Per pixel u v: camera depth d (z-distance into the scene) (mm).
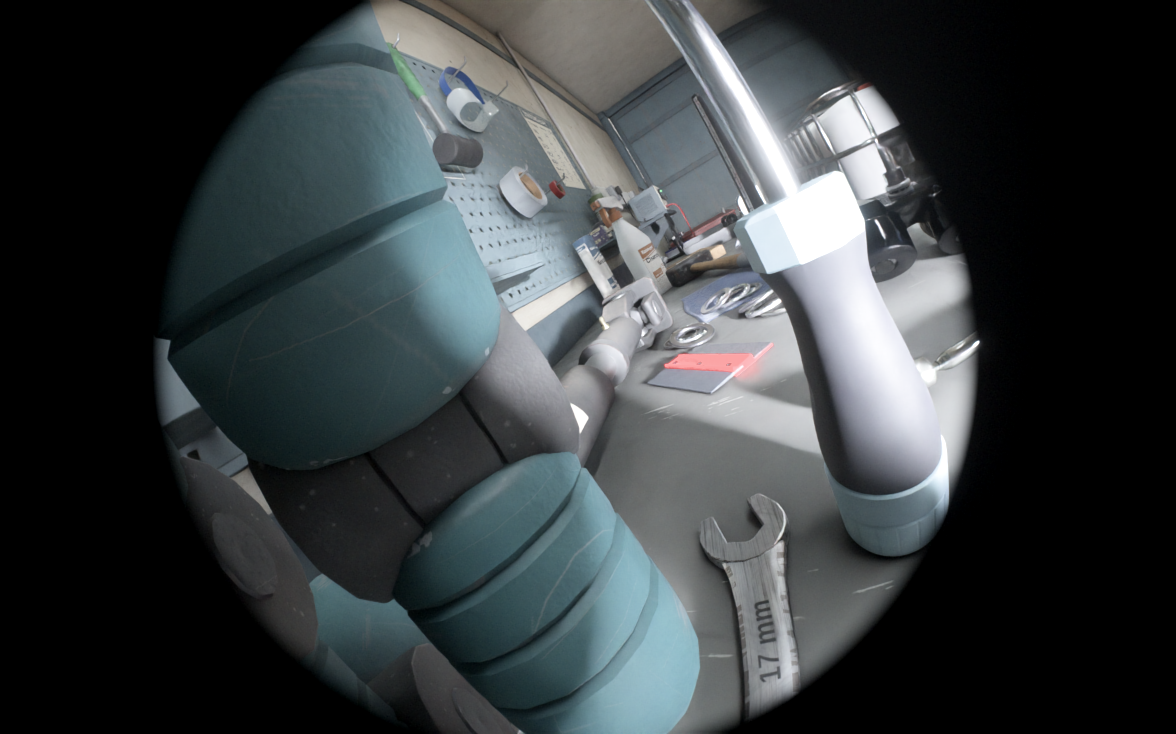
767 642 97
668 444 252
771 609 107
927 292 223
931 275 238
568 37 1966
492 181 876
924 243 292
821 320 89
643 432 289
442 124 675
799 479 159
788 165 85
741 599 117
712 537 150
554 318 868
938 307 200
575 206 1361
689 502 188
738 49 2819
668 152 3383
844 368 90
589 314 1059
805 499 147
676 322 551
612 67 2598
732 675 99
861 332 85
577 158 1757
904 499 89
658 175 3497
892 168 251
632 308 509
